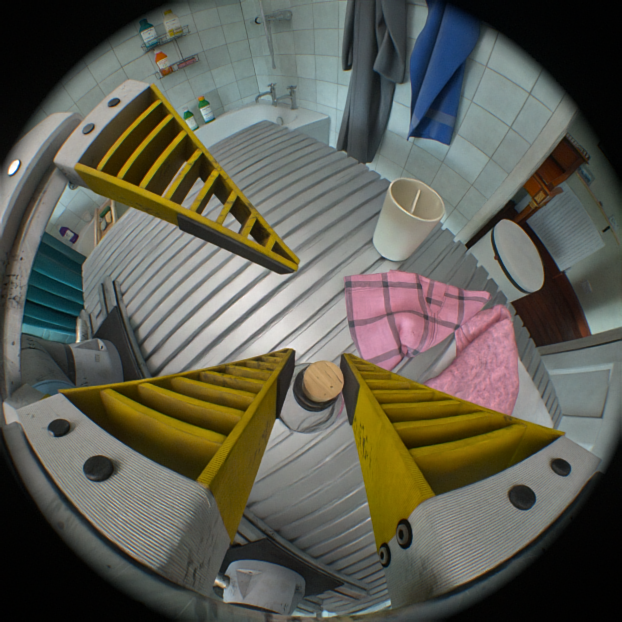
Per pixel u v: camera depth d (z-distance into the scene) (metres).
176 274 0.305
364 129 0.572
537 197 0.407
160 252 0.323
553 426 0.177
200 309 0.285
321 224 0.312
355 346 0.272
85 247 0.713
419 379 0.248
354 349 0.271
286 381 0.070
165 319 0.297
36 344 0.084
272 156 0.374
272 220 0.320
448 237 0.298
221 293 0.290
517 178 0.327
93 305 0.307
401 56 0.239
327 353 0.260
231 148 0.404
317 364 0.074
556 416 0.179
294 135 0.399
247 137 0.413
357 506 0.201
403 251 0.251
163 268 0.311
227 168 0.374
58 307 0.372
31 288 0.239
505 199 0.424
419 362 0.249
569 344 0.427
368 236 0.302
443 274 0.280
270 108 0.860
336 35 0.286
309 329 0.269
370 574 0.141
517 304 0.976
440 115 0.360
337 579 0.127
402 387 0.057
